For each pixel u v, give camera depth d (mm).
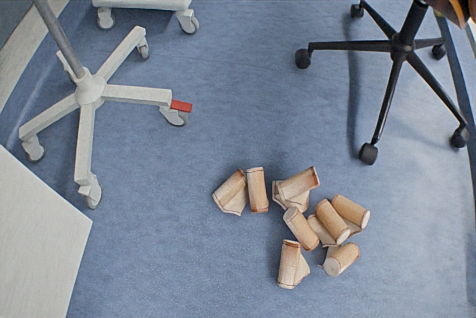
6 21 777
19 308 436
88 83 780
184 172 850
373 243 748
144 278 726
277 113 927
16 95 912
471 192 795
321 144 878
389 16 1135
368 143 822
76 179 705
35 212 476
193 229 780
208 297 706
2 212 394
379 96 951
